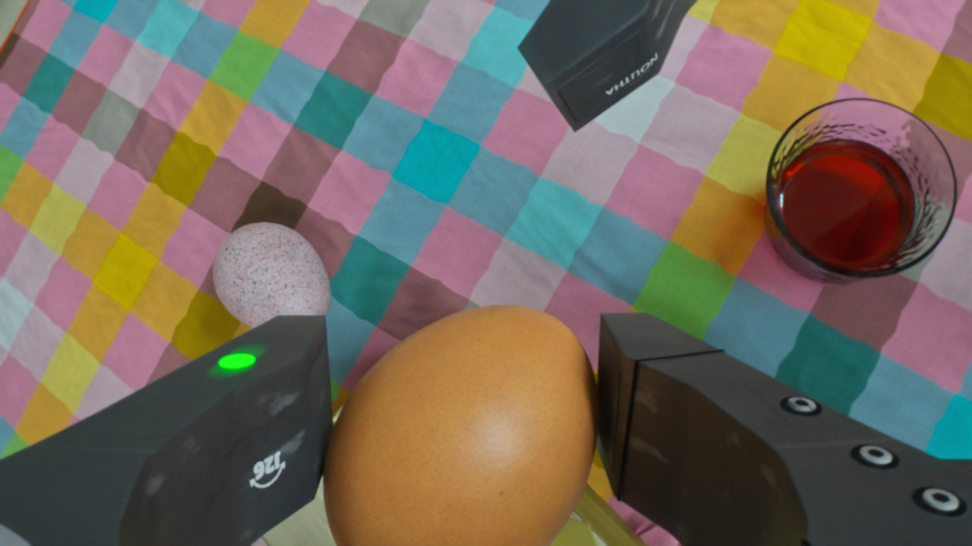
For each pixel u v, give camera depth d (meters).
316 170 0.438
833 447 0.080
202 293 0.446
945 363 0.326
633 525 0.346
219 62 0.474
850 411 0.334
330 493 0.112
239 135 0.459
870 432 0.083
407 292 0.408
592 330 0.376
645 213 0.379
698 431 0.096
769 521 0.081
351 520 0.108
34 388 0.471
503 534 0.105
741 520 0.087
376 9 0.447
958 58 0.347
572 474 0.111
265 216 0.443
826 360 0.341
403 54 0.436
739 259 0.361
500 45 0.419
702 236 0.369
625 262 0.377
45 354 0.474
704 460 0.095
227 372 0.102
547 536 0.111
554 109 0.403
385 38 0.441
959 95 0.344
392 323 0.407
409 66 0.433
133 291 0.461
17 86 0.528
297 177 0.441
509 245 0.396
